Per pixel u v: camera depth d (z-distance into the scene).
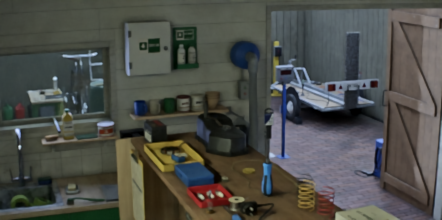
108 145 4.634
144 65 4.458
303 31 11.827
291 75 7.822
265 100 5.006
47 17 4.295
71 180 4.505
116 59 4.528
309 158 7.987
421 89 6.044
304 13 11.774
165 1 4.568
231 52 4.793
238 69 4.874
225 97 4.883
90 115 4.646
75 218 4.042
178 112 4.643
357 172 7.439
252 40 4.866
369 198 6.623
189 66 4.652
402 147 6.459
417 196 6.221
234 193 2.222
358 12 10.053
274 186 2.287
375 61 9.723
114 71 4.534
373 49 9.746
